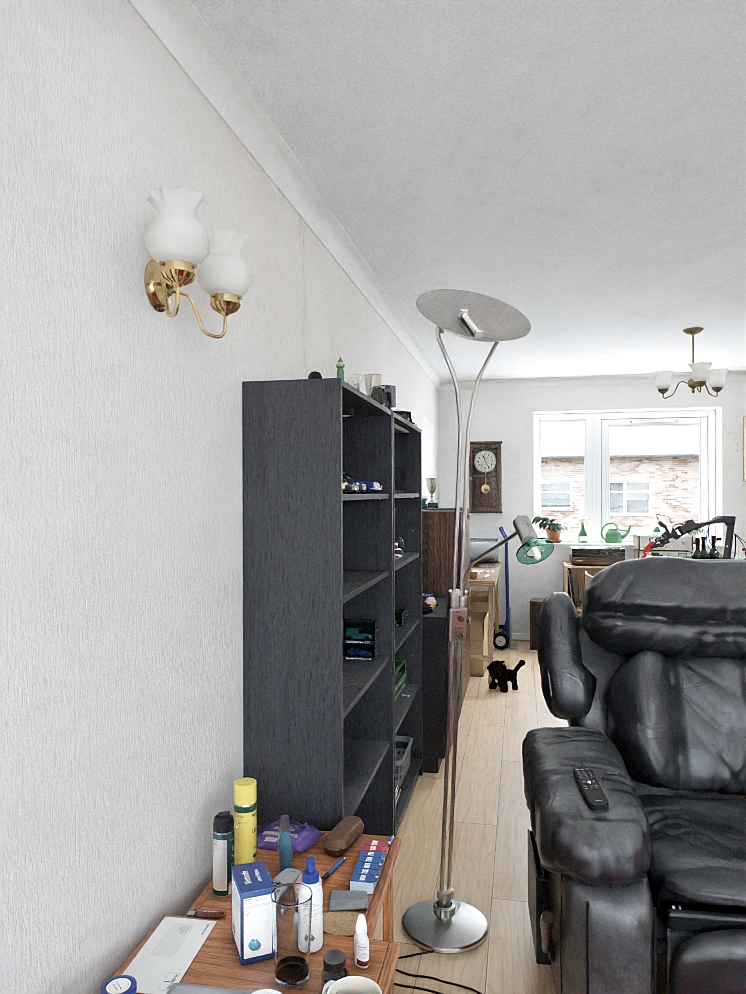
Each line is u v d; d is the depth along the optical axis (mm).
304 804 1959
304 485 1962
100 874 1320
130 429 1428
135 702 1442
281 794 1973
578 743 2011
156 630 1527
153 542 1516
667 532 4438
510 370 6186
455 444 6806
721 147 2193
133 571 1437
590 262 3286
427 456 5973
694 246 3077
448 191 2506
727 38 1666
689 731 2128
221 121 1871
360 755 2558
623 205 2634
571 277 3515
